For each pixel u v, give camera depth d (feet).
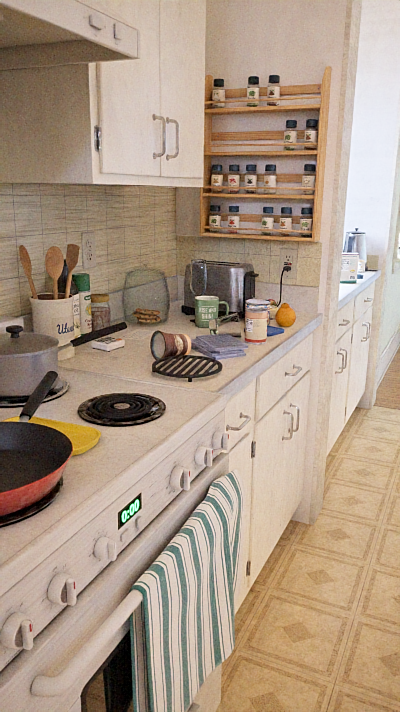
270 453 6.168
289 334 6.175
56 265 4.836
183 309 7.007
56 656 2.625
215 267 6.696
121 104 4.514
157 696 3.353
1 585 2.272
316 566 7.181
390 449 10.508
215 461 4.275
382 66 10.786
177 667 3.553
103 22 3.537
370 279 10.552
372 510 8.473
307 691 5.379
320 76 6.633
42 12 3.059
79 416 3.854
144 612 3.304
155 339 5.228
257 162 7.169
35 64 4.263
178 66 5.250
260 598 6.599
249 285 6.797
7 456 3.137
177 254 7.905
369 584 6.866
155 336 5.208
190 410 3.991
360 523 8.134
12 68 4.354
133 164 4.776
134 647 3.206
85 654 2.632
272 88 6.690
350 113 6.918
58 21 3.177
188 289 6.919
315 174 6.895
